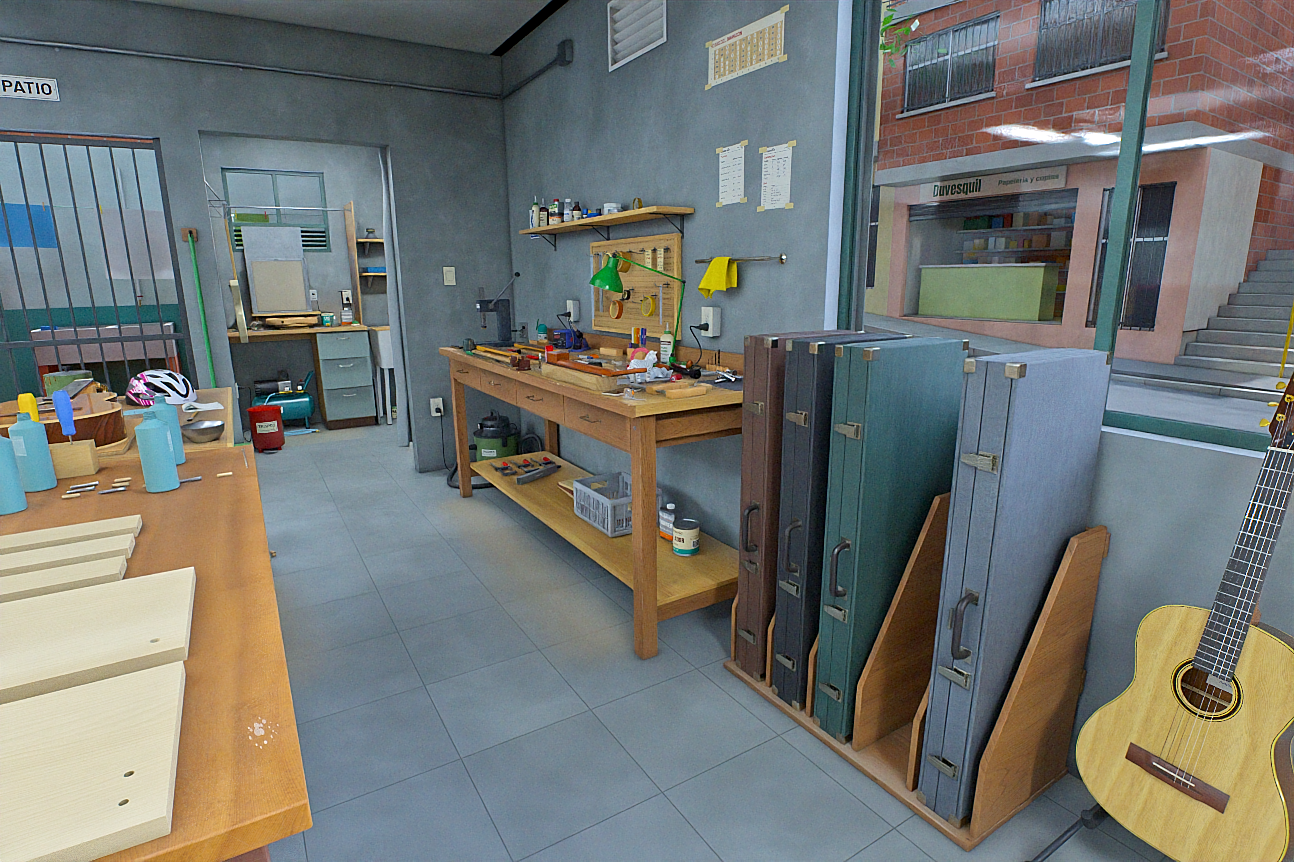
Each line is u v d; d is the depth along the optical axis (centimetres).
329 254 597.7
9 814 50.4
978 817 147.2
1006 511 133.5
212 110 349.8
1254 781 115.0
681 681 213.8
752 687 208.8
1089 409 144.4
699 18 254.5
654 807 162.2
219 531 115.1
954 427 178.3
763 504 195.4
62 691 66.3
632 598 270.1
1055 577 146.7
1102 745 137.2
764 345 185.6
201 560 103.0
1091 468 150.6
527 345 349.5
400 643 237.5
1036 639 145.2
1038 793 162.2
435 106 409.0
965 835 149.7
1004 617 142.0
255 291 553.8
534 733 189.6
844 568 171.2
